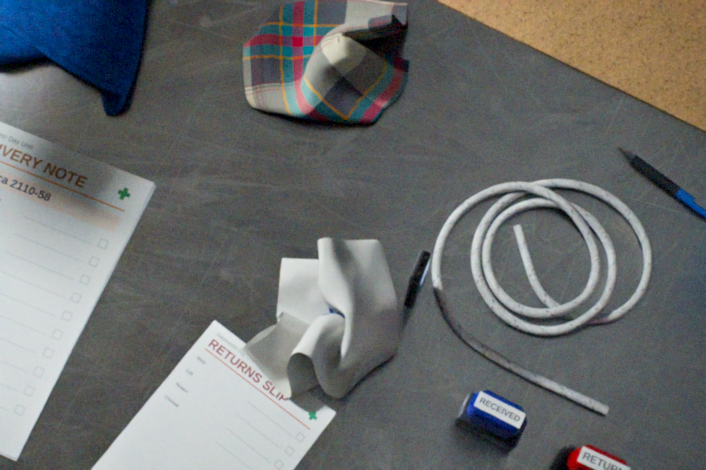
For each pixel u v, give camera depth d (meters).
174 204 1.177
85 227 1.167
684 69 1.226
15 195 1.177
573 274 1.158
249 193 1.181
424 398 1.118
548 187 1.180
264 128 1.204
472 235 1.170
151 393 1.117
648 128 1.209
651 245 1.169
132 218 1.171
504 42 1.238
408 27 1.242
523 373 1.118
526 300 1.149
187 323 1.138
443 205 1.180
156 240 1.165
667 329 1.142
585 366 1.129
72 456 1.097
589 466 1.018
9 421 1.106
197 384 1.119
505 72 1.227
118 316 1.140
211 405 1.112
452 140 1.202
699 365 1.131
